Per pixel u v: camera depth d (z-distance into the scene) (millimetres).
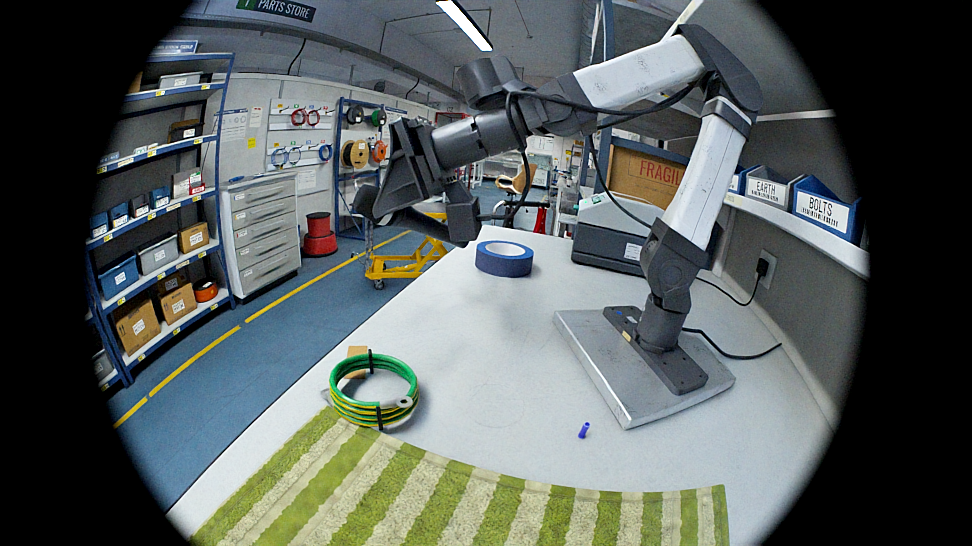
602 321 419
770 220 290
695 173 258
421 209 2335
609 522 150
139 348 819
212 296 1618
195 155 1423
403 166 336
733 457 176
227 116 1614
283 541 100
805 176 200
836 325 172
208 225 1714
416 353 351
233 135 1778
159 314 1215
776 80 199
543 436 248
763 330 432
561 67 4743
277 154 2405
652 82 237
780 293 404
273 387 1240
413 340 374
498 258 575
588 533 144
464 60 5081
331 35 2225
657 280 303
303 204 3016
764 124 415
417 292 497
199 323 1510
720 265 737
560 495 182
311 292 2232
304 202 3025
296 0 1450
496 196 7861
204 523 69
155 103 674
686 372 289
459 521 159
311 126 2724
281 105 2202
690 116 722
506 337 400
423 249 3421
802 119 228
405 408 248
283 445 188
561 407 284
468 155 339
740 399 259
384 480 185
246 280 1829
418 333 390
